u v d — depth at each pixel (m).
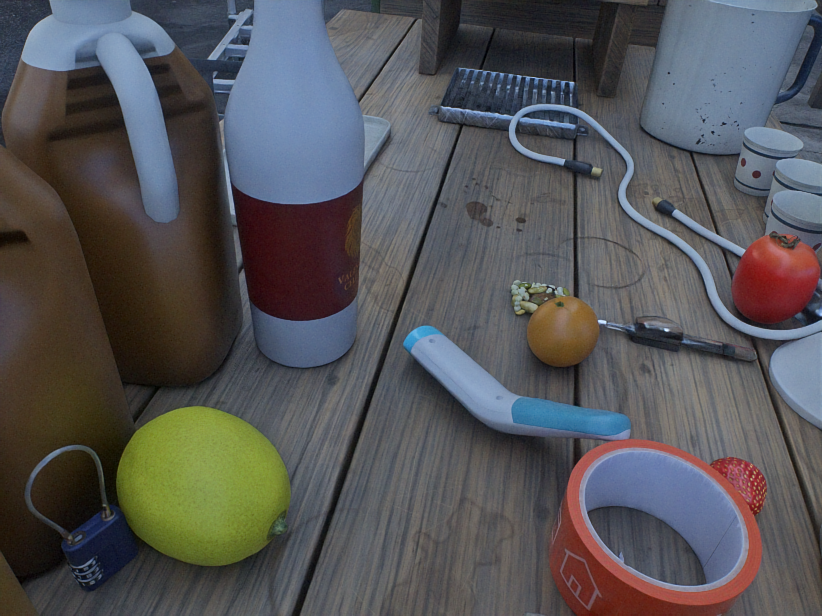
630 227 0.643
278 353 0.451
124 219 0.356
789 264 0.490
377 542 0.358
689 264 0.597
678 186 0.719
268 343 0.450
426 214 0.636
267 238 0.389
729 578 0.300
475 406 0.407
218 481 0.306
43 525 0.313
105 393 0.330
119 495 0.320
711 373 0.484
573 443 0.423
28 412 0.282
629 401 0.456
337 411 0.431
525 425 0.384
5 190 0.254
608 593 0.307
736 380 0.480
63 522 0.324
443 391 0.451
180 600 0.327
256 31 0.341
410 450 0.409
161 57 0.345
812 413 0.448
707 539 0.354
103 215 0.355
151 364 0.419
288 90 0.343
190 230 0.374
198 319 0.409
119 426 0.348
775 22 0.691
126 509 0.315
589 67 1.018
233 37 2.612
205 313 0.413
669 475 0.361
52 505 0.313
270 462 0.326
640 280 0.572
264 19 0.334
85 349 0.307
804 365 0.466
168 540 0.305
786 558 0.367
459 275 0.560
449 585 0.342
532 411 0.384
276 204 0.372
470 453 0.411
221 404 0.429
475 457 0.408
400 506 0.377
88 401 0.317
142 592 0.328
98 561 0.321
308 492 0.381
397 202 0.651
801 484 0.414
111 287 0.382
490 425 0.406
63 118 0.330
